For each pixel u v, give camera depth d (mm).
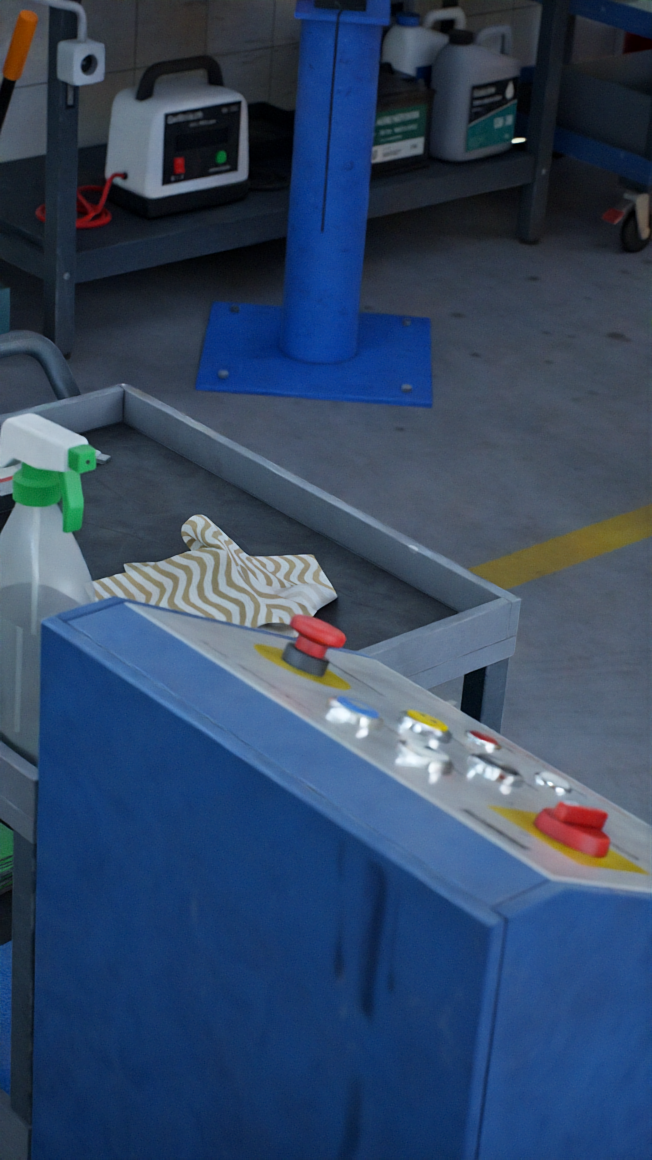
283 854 1422
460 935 1314
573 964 1363
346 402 4606
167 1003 1566
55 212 4548
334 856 1384
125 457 2297
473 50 5215
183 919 1525
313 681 1600
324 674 1642
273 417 4517
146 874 1545
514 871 1340
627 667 3743
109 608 1582
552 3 5245
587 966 1374
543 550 4091
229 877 1472
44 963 1678
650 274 5380
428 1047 1363
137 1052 1612
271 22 5515
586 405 4676
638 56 5715
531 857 1363
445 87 5241
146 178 4782
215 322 4898
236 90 5525
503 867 1342
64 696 1564
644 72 5753
